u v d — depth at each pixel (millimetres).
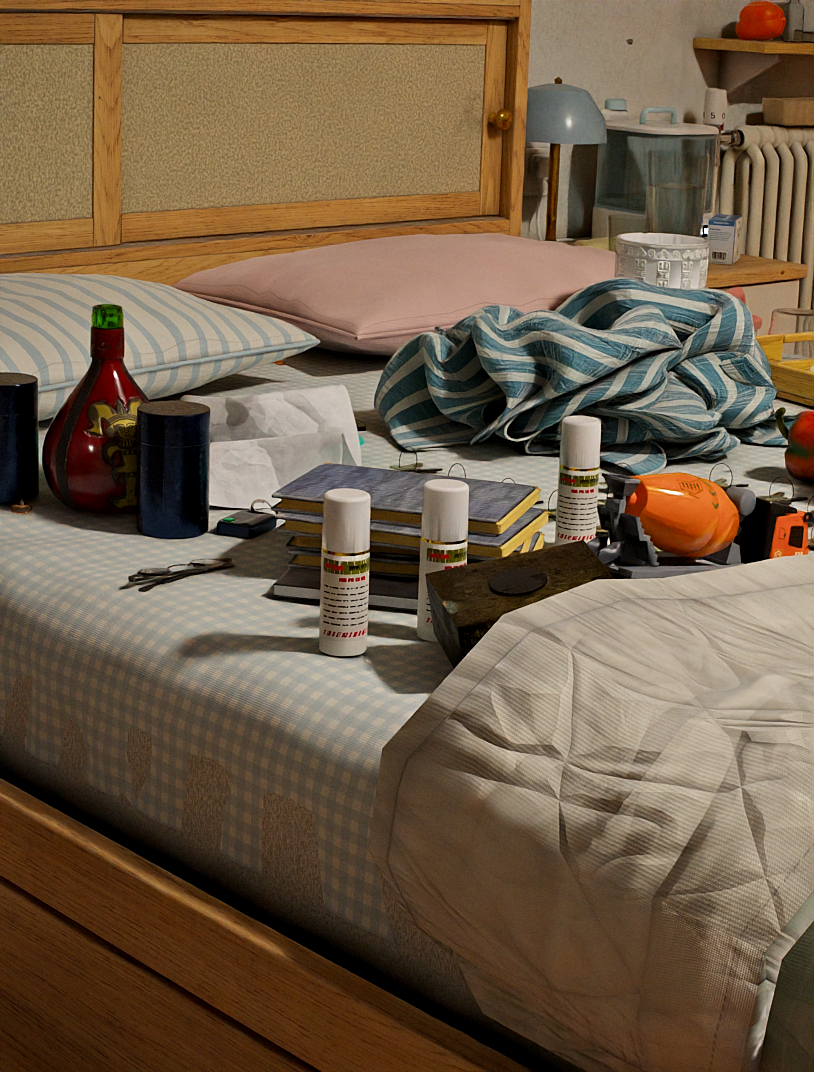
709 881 998
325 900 1407
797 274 3485
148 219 2806
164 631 1554
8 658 1664
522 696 1121
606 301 2223
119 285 2315
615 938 1023
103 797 1596
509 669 1137
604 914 1029
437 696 1144
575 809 1063
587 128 3315
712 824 1017
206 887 1755
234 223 2912
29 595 1662
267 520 1806
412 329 2516
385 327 2488
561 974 1054
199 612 1575
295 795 1415
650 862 1018
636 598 1185
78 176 2694
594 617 1163
